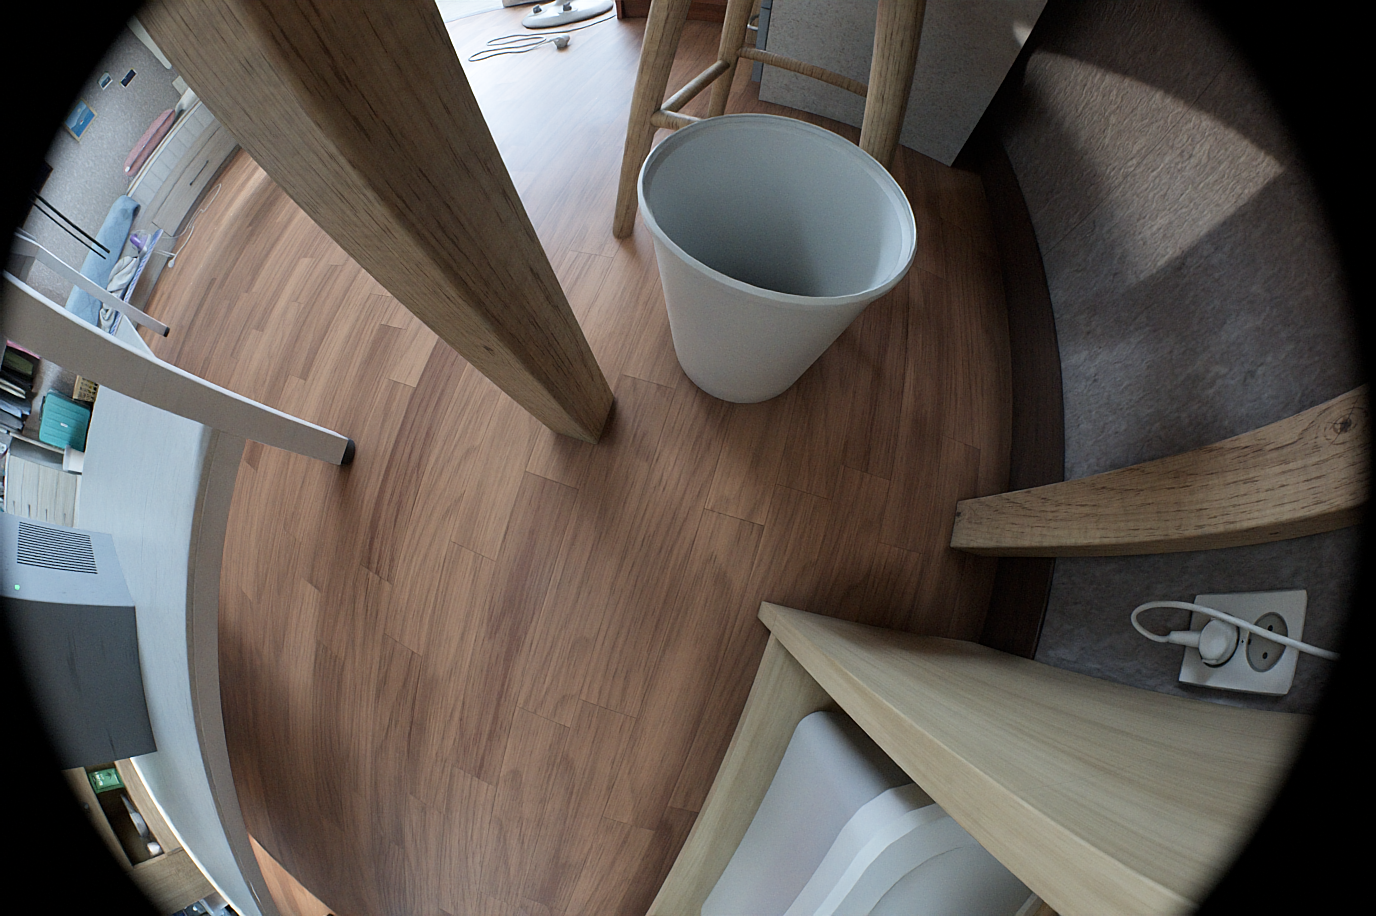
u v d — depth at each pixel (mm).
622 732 364
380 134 71
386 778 334
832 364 451
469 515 418
